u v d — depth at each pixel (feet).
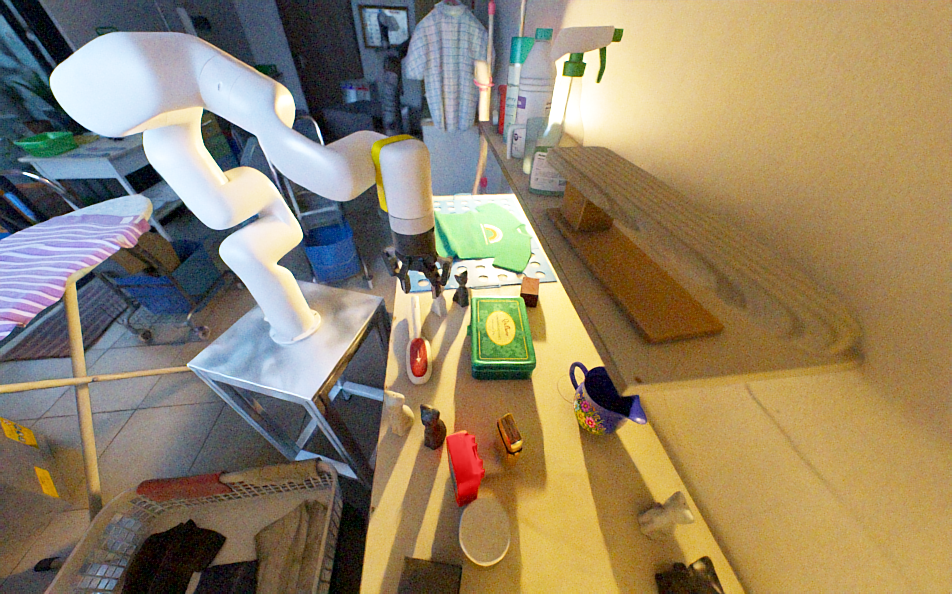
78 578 3.214
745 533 1.428
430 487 1.679
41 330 5.693
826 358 0.978
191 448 4.220
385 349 3.528
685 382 0.908
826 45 1.032
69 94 1.254
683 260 0.842
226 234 8.483
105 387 4.878
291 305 2.440
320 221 6.592
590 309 1.122
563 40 1.408
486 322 2.373
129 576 2.465
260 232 2.112
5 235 6.587
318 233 6.758
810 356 0.983
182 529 2.690
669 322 1.029
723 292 0.756
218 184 1.847
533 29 3.878
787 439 1.225
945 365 0.825
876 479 0.974
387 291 6.844
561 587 1.390
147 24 8.708
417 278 3.056
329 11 13.191
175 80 1.233
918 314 0.867
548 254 1.456
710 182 1.501
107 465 4.031
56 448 4.172
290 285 2.383
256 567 2.611
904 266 0.888
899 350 0.908
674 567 1.411
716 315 1.116
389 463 1.766
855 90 0.968
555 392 2.145
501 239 3.647
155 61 1.171
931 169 0.829
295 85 14.758
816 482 1.136
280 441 3.444
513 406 2.056
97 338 5.604
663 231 0.911
